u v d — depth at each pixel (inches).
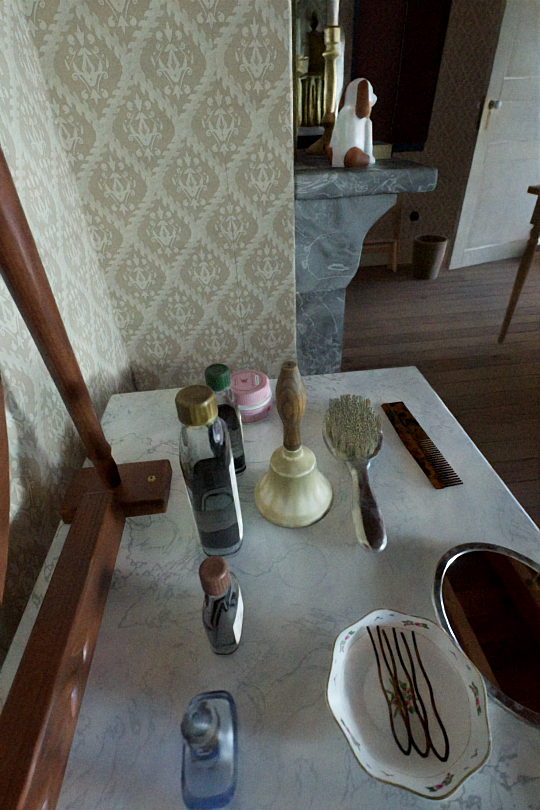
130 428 20.09
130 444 19.10
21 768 8.33
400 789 9.08
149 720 10.33
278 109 21.27
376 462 17.42
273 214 24.31
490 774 9.22
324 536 14.53
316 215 26.71
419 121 103.00
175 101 20.62
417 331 91.22
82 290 22.12
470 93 105.97
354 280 119.67
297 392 12.56
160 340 28.44
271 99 20.99
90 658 11.36
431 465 17.02
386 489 16.17
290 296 27.52
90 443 14.16
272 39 19.60
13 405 14.70
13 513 14.07
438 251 111.64
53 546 14.70
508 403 68.25
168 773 9.48
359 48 93.26
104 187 22.54
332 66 31.35
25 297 10.80
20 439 14.93
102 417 21.02
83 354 21.41
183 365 29.83
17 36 17.66
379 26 91.01
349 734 9.31
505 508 15.17
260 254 25.63
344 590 12.87
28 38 18.60
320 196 24.76
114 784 9.36
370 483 16.11
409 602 12.47
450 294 107.75
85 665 10.95
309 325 31.46
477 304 101.70
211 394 11.12
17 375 15.14
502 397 69.69
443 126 109.77
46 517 16.19
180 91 20.40
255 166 22.71
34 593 13.27
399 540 14.26
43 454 16.43
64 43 18.90
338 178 24.25
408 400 20.94
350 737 9.25
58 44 18.90
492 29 98.69
